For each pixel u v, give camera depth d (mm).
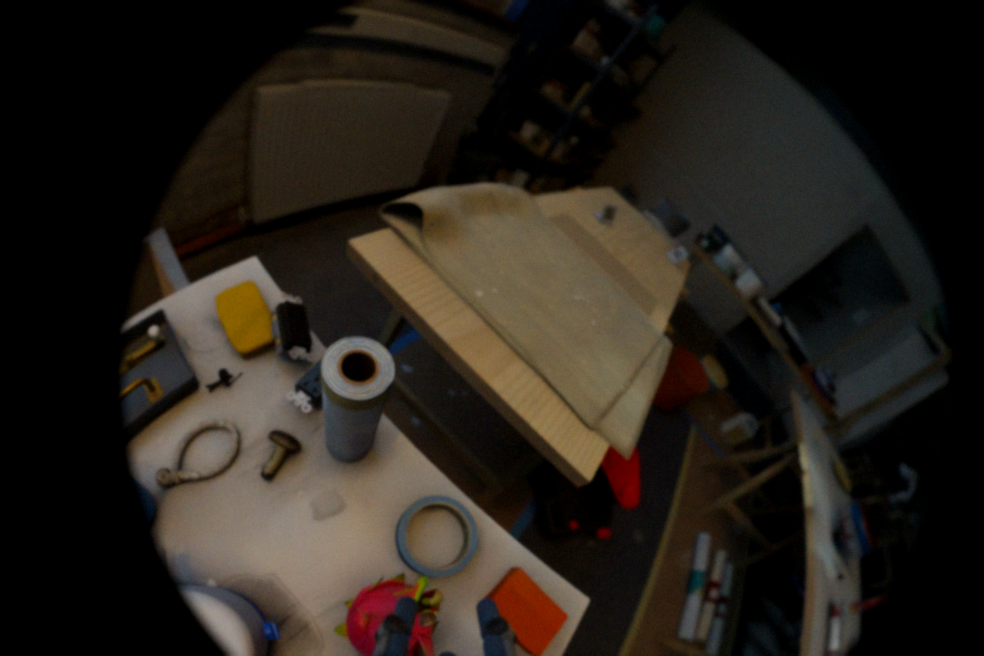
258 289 371
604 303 835
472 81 1458
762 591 1725
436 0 831
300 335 359
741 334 4130
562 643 366
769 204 2512
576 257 891
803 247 2532
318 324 1162
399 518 357
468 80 1432
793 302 4675
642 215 1665
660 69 2285
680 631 1230
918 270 1898
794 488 2764
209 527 231
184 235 844
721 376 2376
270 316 364
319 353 402
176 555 192
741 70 1940
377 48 900
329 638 245
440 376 1354
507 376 546
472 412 1349
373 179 1457
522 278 702
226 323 323
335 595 274
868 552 837
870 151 2523
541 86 1897
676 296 1187
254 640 159
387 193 1782
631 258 1136
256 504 274
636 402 688
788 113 1956
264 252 1154
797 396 1575
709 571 1573
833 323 3334
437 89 1348
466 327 554
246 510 265
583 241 990
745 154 2383
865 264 3341
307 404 341
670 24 1954
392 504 361
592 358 685
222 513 247
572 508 1205
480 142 2023
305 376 348
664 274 1247
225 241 1057
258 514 271
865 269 3283
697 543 1581
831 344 3133
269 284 401
